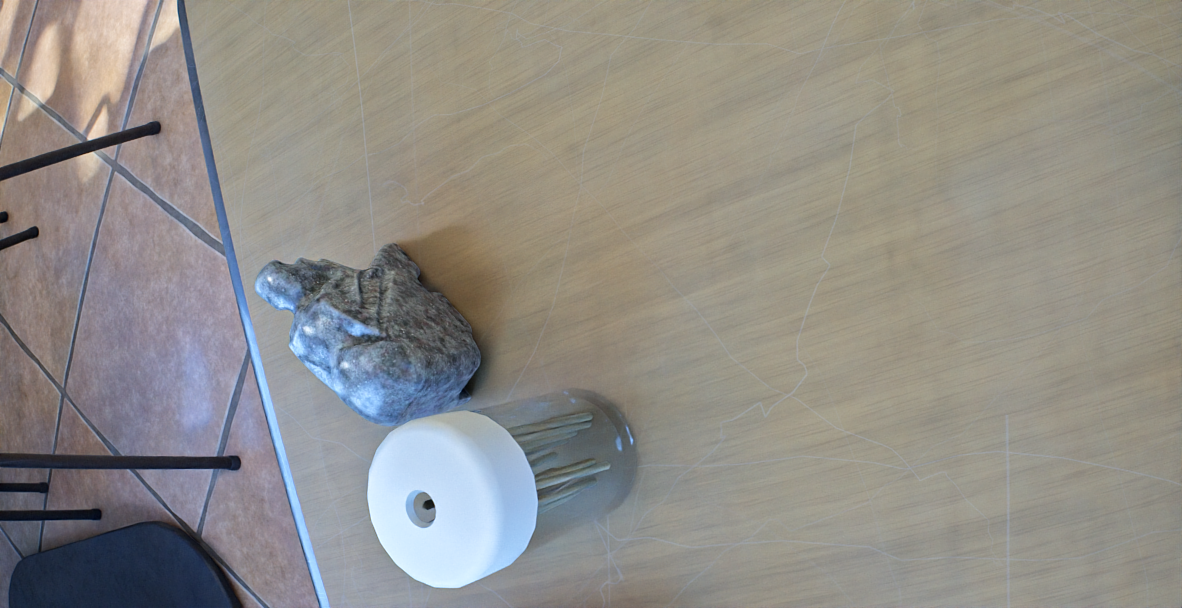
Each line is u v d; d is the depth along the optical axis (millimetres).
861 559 212
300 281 238
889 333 206
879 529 210
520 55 248
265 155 299
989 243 193
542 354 251
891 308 205
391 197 273
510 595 262
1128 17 174
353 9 276
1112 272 181
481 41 254
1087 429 185
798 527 219
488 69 254
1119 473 182
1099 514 185
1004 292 193
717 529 230
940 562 203
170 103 1428
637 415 239
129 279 1510
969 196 195
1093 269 183
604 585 247
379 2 271
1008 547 195
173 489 1488
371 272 252
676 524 235
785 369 219
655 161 231
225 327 1388
